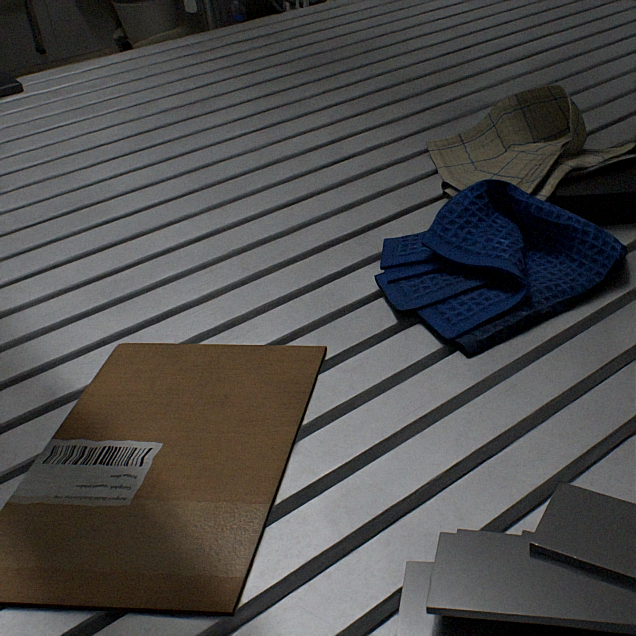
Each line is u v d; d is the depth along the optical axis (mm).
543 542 407
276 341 617
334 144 914
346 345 607
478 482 489
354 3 1422
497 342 602
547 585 392
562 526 415
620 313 626
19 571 445
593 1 1359
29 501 487
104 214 797
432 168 852
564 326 615
